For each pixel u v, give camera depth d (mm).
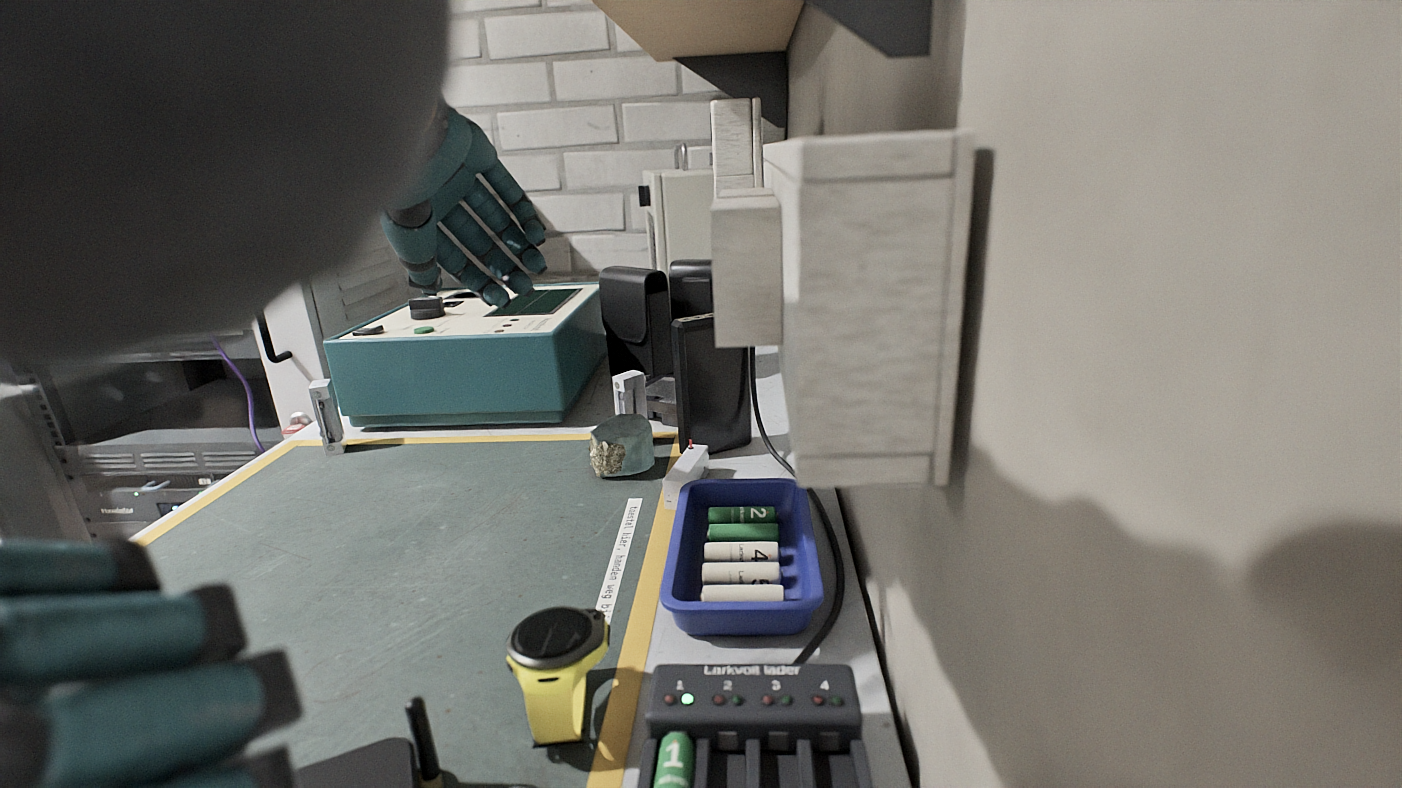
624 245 1299
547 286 932
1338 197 80
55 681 125
